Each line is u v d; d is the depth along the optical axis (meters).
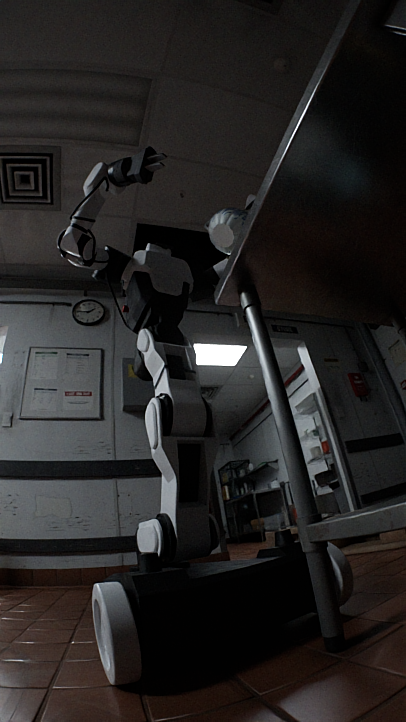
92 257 0.977
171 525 0.764
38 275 2.785
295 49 1.415
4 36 1.001
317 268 0.794
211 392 5.748
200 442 0.875
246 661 0.447
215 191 2.389
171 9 1.127
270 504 5.924
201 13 1.172
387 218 0.661
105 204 2.310
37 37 1.086
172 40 1.312
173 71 1.501
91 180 0.872
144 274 1.181
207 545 0.780
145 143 1.929
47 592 1.404
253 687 0.340
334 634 0.415
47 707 0.268
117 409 2.380
